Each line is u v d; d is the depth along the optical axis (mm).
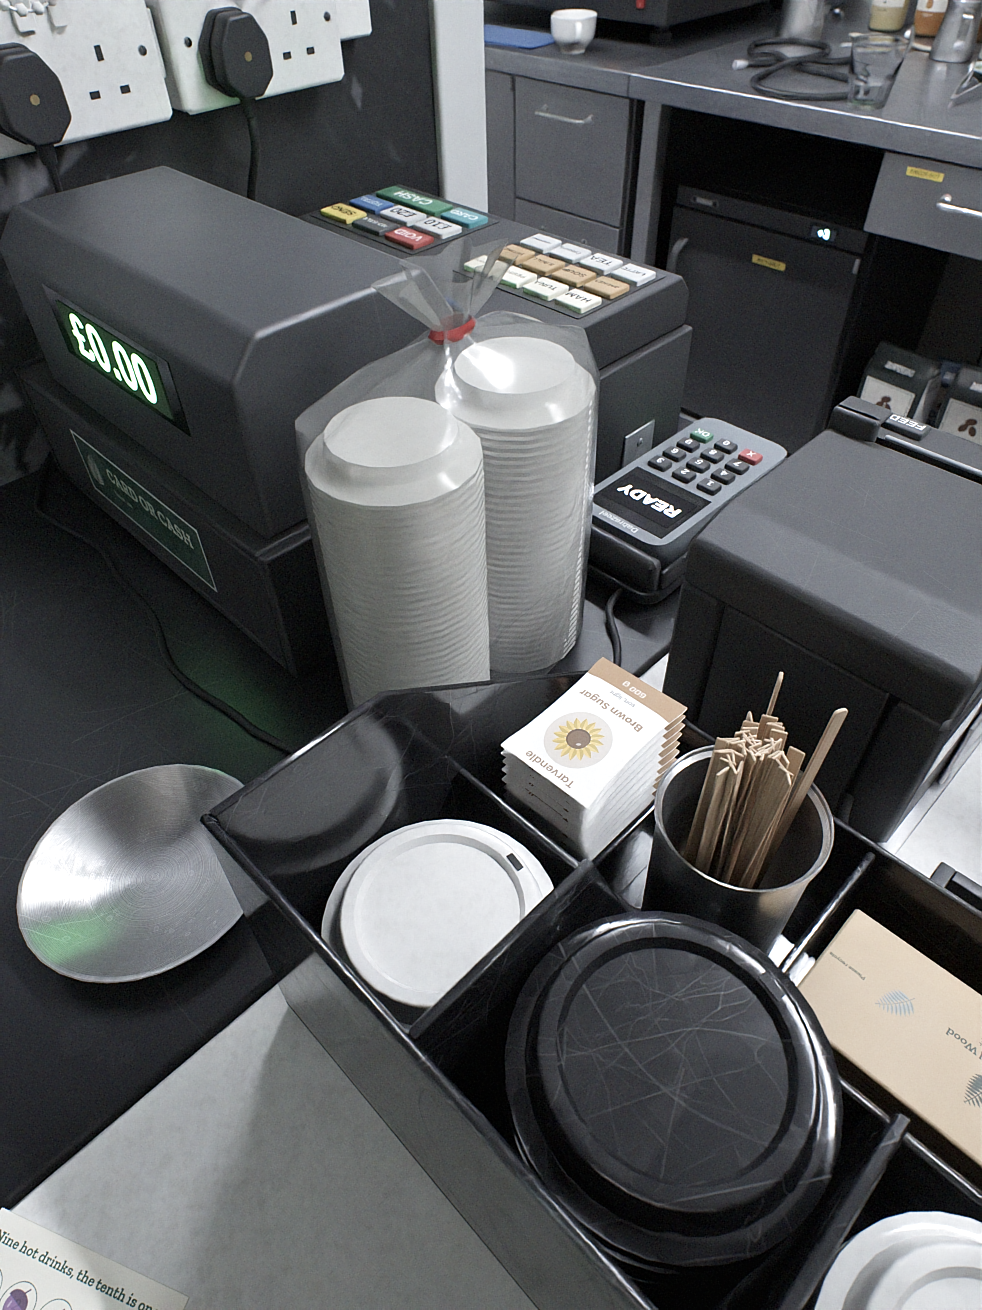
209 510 486
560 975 244
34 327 571
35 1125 347
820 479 426
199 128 653
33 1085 358
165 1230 320
